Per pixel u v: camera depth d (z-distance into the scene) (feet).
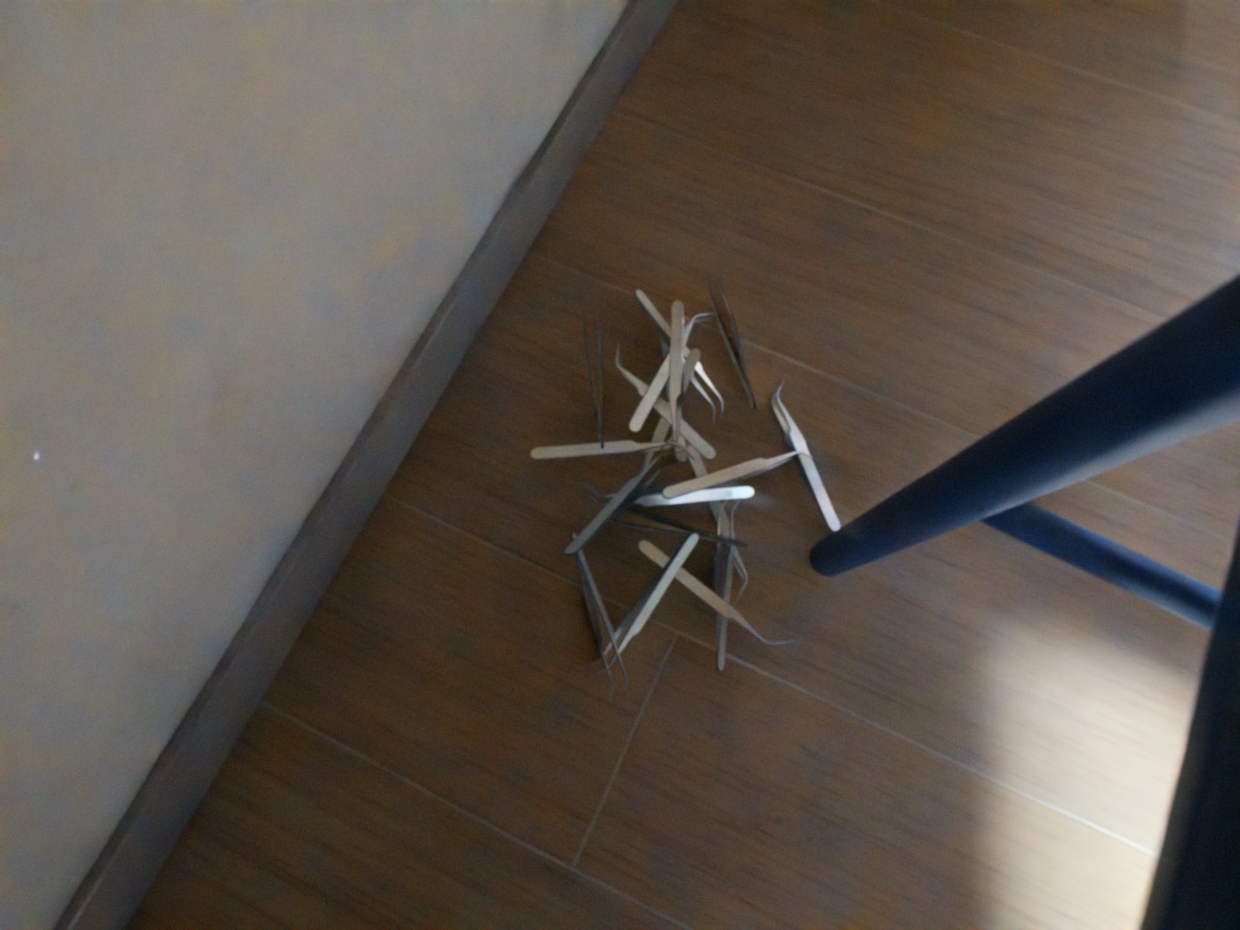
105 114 0.802
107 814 1.369
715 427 1.923
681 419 1.824
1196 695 0.511
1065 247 2.099
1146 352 0.728
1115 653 1.734
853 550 1.538
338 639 1.751
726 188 2.166
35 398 0.868
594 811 1.628
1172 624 1.755
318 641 1.749
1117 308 2.034
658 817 1.624
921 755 1.663
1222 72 2.307
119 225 0.876
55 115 0.753
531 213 2.001
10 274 0.779
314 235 1.228
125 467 1.049
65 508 0.978
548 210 2.112
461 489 1.870
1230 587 0.528
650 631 1.755
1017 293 2.050
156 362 1.021
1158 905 0.458
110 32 0.770
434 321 1.766
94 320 0.899
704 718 1.691
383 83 1.227
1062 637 1.746
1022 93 2.281
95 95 0.783
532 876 1.587
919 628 1.755
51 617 1.035
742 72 2.309
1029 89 2.286
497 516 1.847
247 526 1.407
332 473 1.637
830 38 2.355
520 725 1.687
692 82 2.297
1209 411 0.689
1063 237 2.110
